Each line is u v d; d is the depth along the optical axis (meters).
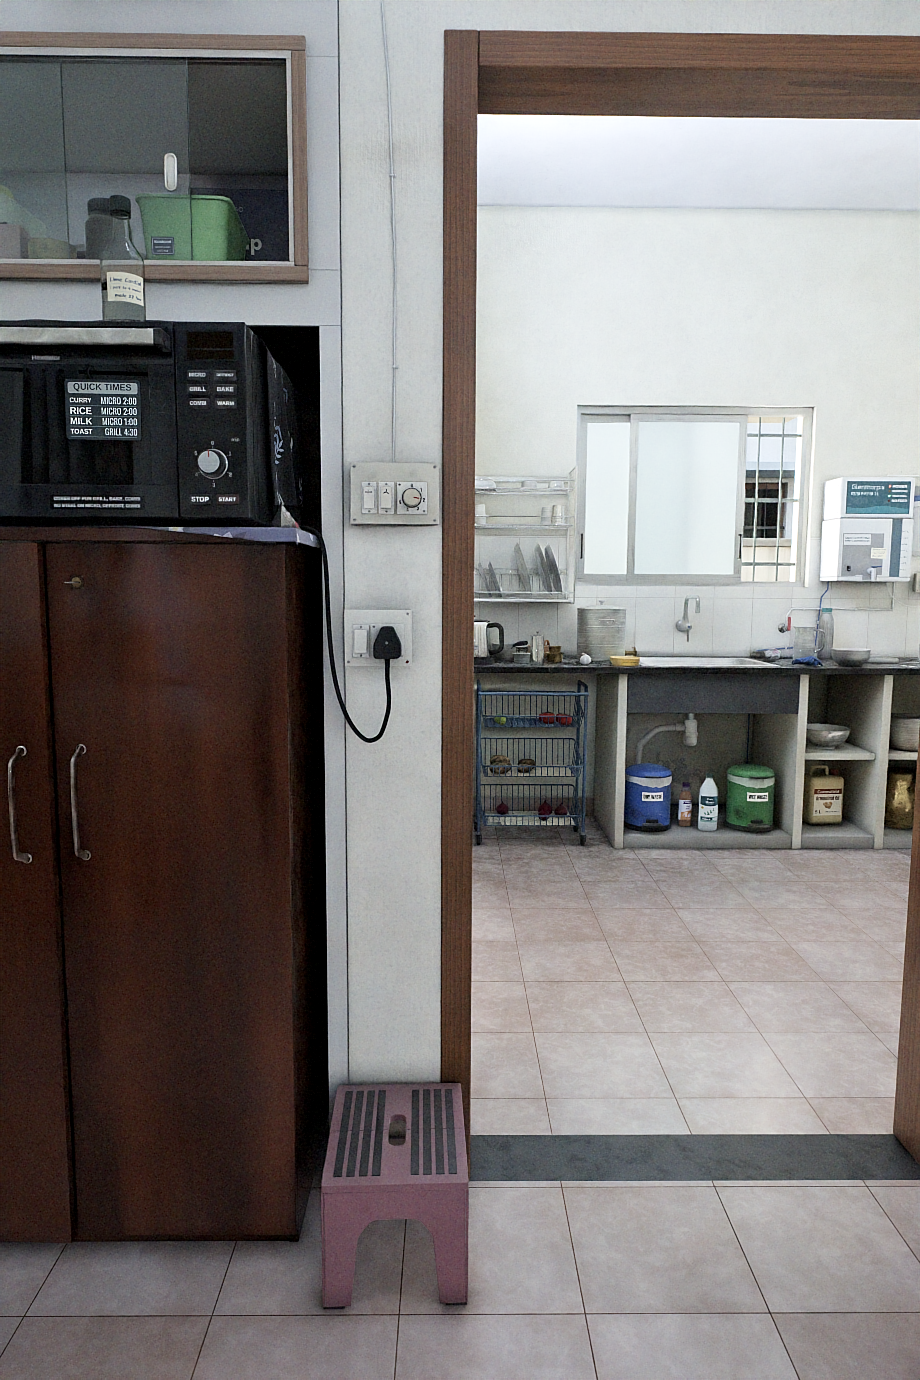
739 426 4.417
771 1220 1.646
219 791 1.468
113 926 1.493
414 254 1.548
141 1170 1.544
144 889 1.486
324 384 1.564
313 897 1.740
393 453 1.582
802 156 3.737
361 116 1.520
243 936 1.497
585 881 3.552
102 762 1.460
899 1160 1.821
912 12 1.512
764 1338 1.386
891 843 4.022
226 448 1.377
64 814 1.470
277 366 1.572
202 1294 1.466
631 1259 1.548
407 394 1.575
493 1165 1.798
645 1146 1.862
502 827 4.350
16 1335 1.384
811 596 4.465
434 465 1.557
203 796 1.469
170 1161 1.543
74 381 1.363
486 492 4.394
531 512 4.408
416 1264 1.534
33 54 1.481
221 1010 1.512
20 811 1.450
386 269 1.550
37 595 1.408
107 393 1.365
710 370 4.339
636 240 4.265
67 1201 1.527
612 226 4.256
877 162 3.785
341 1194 1.413
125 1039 1.516
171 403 1.369
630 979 2.661
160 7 1.490
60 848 1.476
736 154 3.723
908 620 4.485
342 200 1.536
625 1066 2.175
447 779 1.651
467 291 1.551
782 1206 1.683
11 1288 1.476
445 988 1.698
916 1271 1.524
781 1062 2.197
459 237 1.540
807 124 3.480
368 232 1.542
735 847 4.015
